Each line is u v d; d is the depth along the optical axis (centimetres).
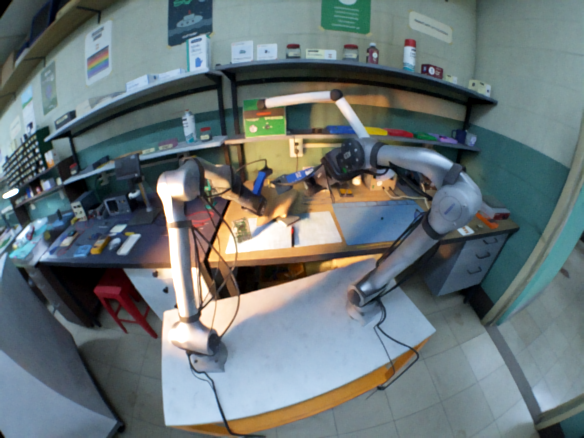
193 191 37.7
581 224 68.9
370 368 45.5
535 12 31.2
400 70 78.2
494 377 81.4
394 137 103.5
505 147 93.2
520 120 76.6
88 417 27.0
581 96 32.2
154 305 82.2
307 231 83.0
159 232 80.0
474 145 120.1
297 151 113.6
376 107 111.7
